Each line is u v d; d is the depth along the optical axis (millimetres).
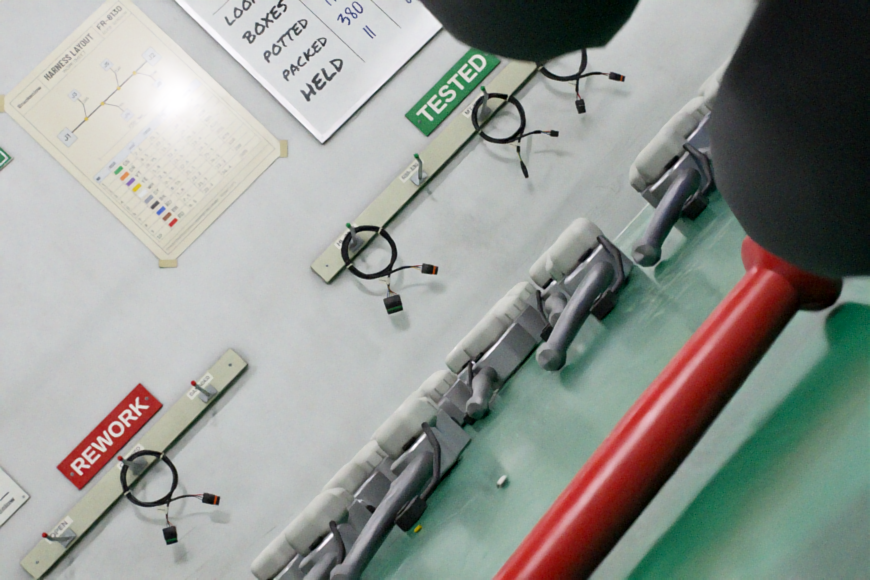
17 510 2802
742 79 73
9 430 2825
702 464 164
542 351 449
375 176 2970
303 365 2895
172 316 2888
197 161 2941
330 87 2979
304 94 2972
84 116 2936
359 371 2902
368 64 2994
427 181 2977
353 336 2913
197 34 2986
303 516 511
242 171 2945
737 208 75
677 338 272
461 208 2974
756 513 128
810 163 69
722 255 321
